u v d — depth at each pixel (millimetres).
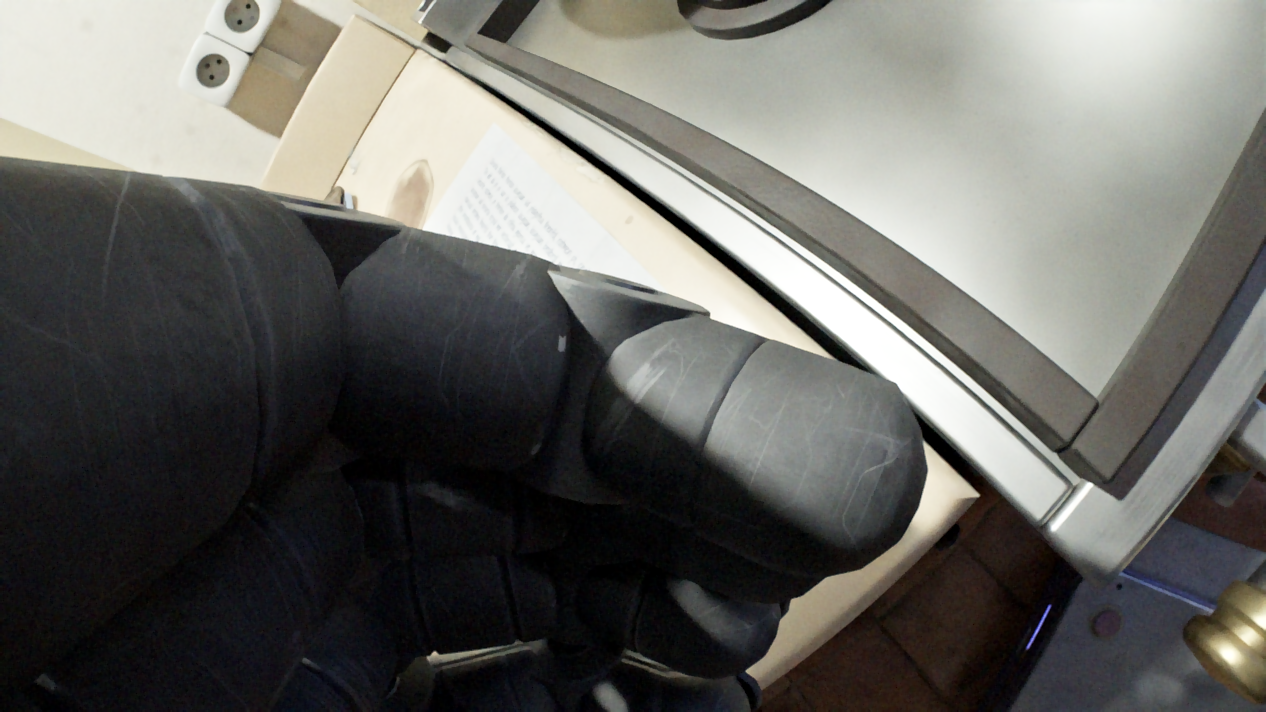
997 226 154
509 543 71
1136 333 115
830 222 164
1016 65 155
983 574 731
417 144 393
